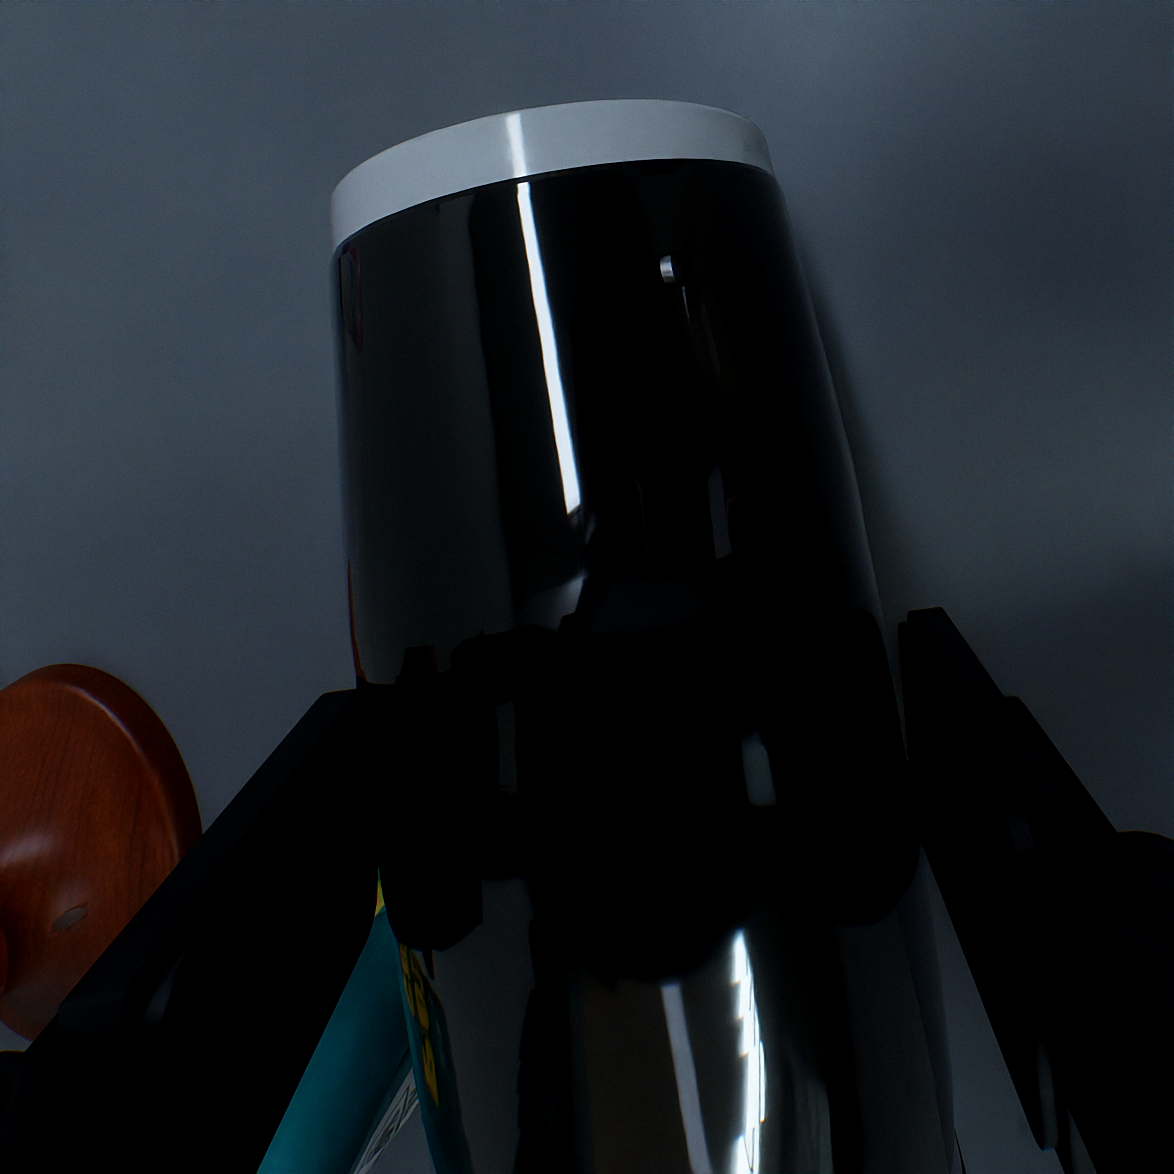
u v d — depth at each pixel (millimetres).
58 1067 51
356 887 82
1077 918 61
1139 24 177
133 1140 52
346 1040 133
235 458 209
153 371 212
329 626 207
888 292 185
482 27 198
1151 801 179
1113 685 180
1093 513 180
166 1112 53
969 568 184
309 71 204
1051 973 61
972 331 183
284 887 69
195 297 210
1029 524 182
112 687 213
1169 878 59
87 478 216
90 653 217
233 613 210
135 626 215
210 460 210
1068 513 181
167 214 211
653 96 192
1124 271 178
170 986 54
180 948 57
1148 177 177
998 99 181
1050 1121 60
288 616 208
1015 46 180
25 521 219
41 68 215
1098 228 179
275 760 76
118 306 213
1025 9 180
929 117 183
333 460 206
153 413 213
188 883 61
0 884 190
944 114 183
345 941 79
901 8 184
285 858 69
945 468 184
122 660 215
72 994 52
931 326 184
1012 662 183
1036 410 181
